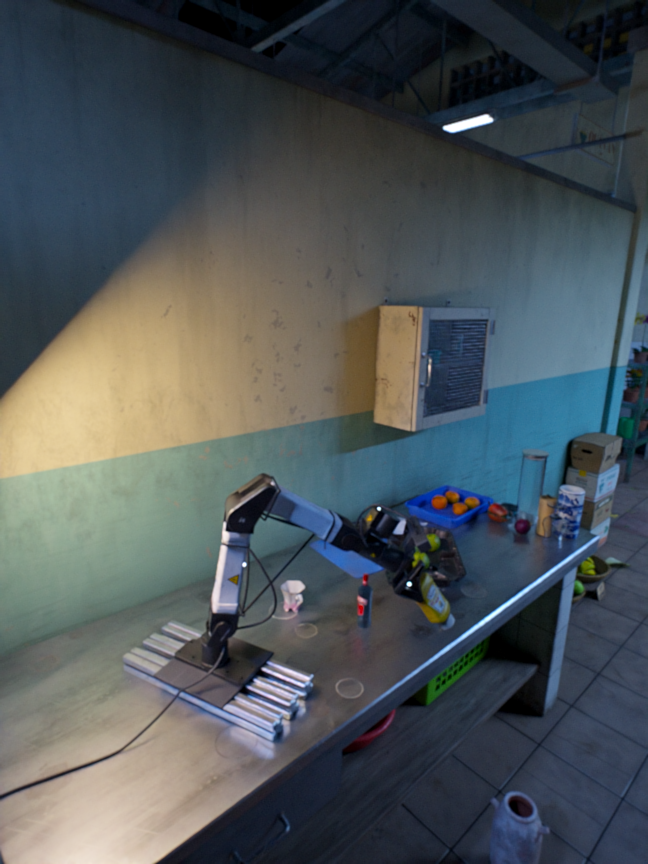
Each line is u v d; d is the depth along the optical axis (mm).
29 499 1255
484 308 2073
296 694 1104
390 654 1297
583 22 6032
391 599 1538
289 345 1703
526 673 2024
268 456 1736
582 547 1894
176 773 960
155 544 1512
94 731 1050
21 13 1061
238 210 1481
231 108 1407
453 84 7332
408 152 1902
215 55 1349
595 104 6009
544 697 2105
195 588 1577
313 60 7042
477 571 1709
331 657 1282
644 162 3382
